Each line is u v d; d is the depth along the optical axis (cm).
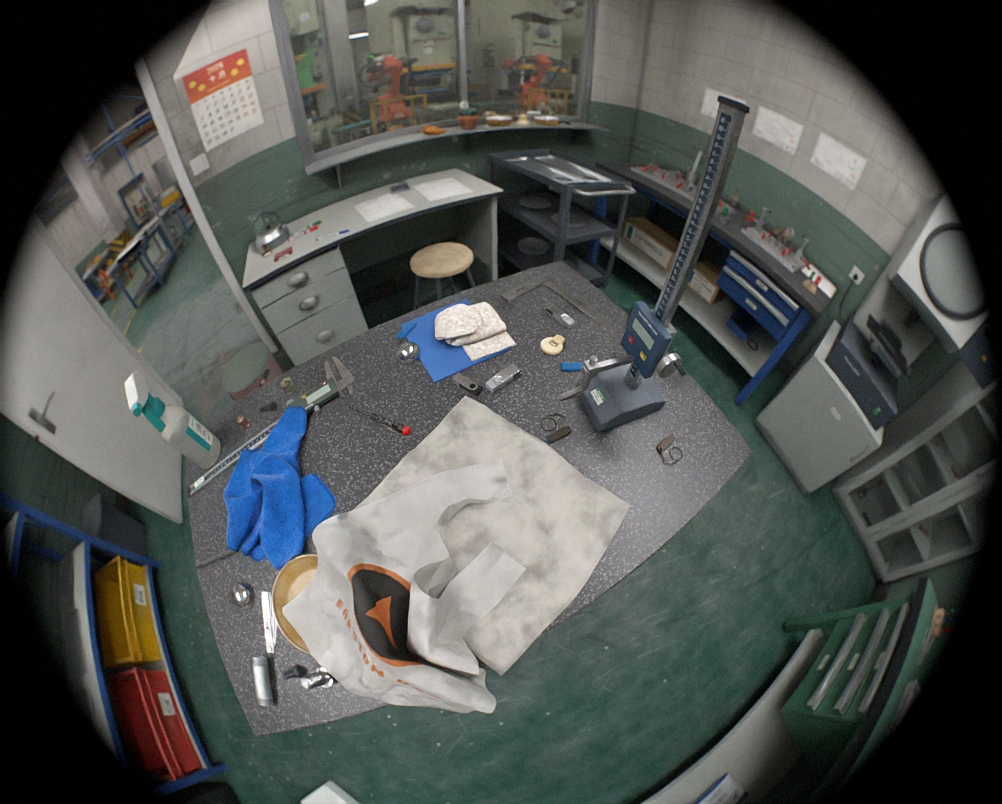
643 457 49.4
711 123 114.9
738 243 107.5
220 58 38.2
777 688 63.0
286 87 69.5
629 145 180.0
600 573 40.6
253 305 148.6
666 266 181.1
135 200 463.1
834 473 100.3
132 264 406.0
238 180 91.8
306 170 103.8
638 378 48.2
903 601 33.0
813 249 107.9
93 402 69.7
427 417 53.6
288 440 50.5
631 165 156.1
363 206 125.1
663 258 180.0
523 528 43.9
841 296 103.7
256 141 82.4
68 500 65.8
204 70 38.0
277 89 67.1
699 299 170.0
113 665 44.9
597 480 47.7
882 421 69.9
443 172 146.7
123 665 50.0
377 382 57.5
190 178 73.5
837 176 67.4
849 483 107.4
